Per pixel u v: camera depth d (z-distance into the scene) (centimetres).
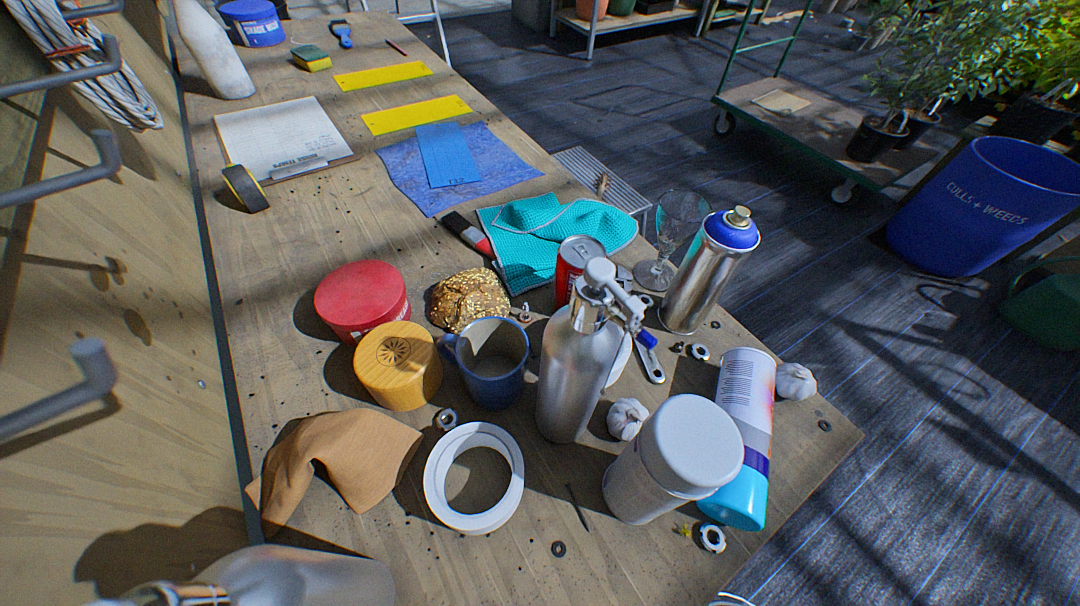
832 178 237.5
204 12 78.2
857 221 211.9
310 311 53.7
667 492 27.1
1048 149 167.7
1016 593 108.5
